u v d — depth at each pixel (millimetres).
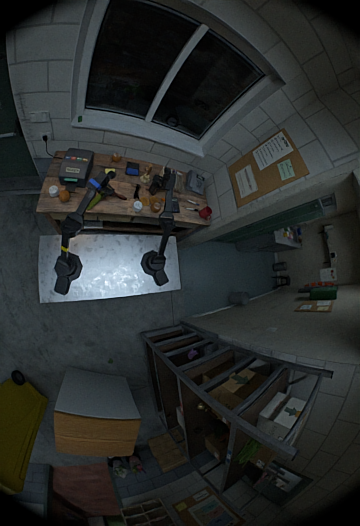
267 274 3470
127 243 1094
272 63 239
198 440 763
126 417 804
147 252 1160
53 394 970
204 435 790
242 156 998
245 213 1053
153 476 744
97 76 1401
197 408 822
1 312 859
